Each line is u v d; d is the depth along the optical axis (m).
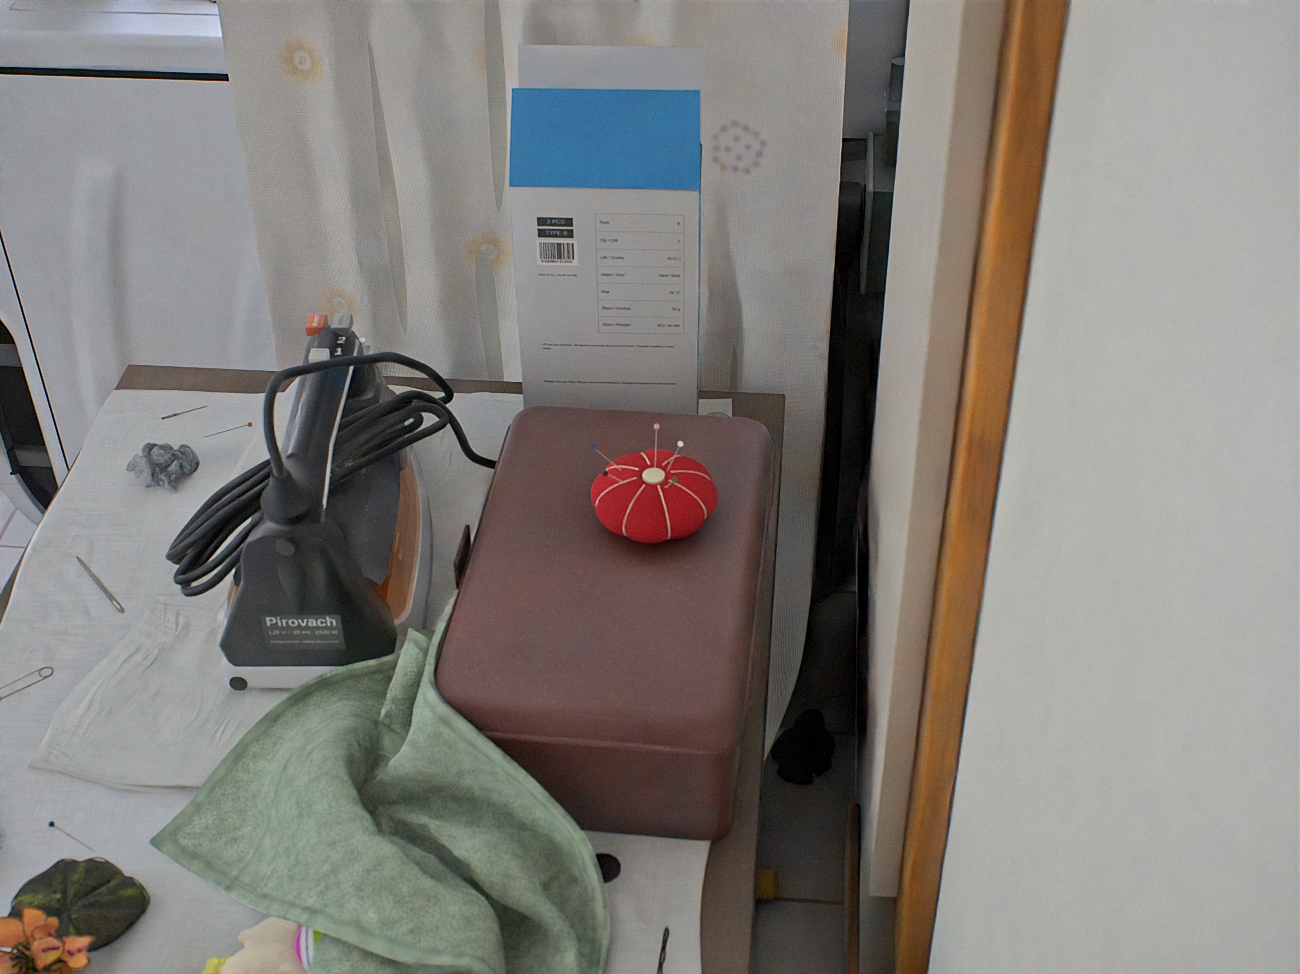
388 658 1.105
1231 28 0.379
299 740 1.057
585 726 0.981
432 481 1.302
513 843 0.987
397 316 1.476
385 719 1.080
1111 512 0.493
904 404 0.899
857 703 2.123
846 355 1.972
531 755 1.002
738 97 1.328
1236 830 0.342
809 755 2.075
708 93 1.329
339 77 1.346
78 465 1.327
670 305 1.231
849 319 1.952
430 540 1.218
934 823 0.908
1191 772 0.381
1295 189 0.323
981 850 0.764
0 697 1.137
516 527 1.100
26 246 1.560
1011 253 0.688
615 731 0.980
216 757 1.090
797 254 1.398
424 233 1.417
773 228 1.387
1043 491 0.629
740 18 1.292
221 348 1.612
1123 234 0.496
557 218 1.190
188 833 1.045
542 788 0.986
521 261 1.213
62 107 1.466
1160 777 0.412
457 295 1.453
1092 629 0.514
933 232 0.754
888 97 1.623
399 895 0.942
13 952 0.956
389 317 1.476
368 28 1.328
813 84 1.314
